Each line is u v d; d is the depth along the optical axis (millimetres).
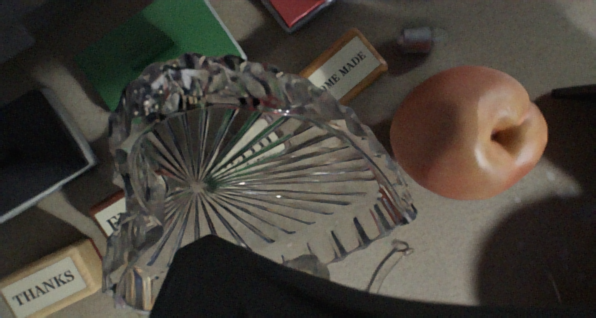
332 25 292
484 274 308
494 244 306
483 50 294
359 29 292
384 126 298
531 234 305
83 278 278
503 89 225
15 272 279
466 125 220
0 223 300
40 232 304
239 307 87
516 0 291
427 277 308
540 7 292
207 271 103
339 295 66
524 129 230
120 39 273
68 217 303
